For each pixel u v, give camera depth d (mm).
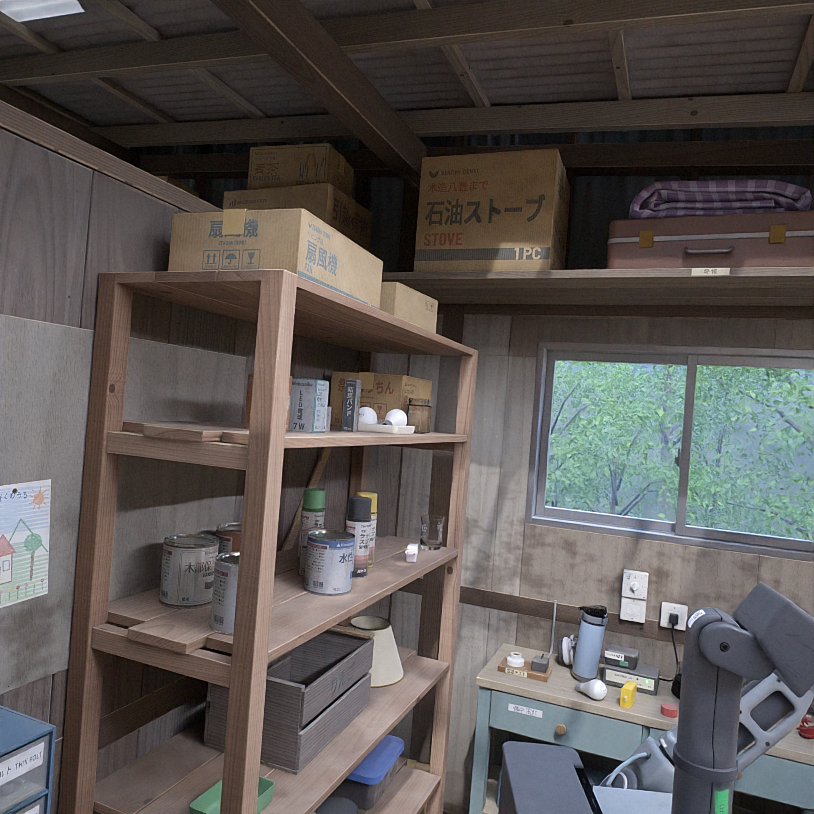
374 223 2907
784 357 2206
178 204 1412
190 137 3006
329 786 1360
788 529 6282
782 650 657
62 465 1190
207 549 1320
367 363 2251
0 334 1064
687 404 2309
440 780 2087
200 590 1313
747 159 2236
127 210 1287
